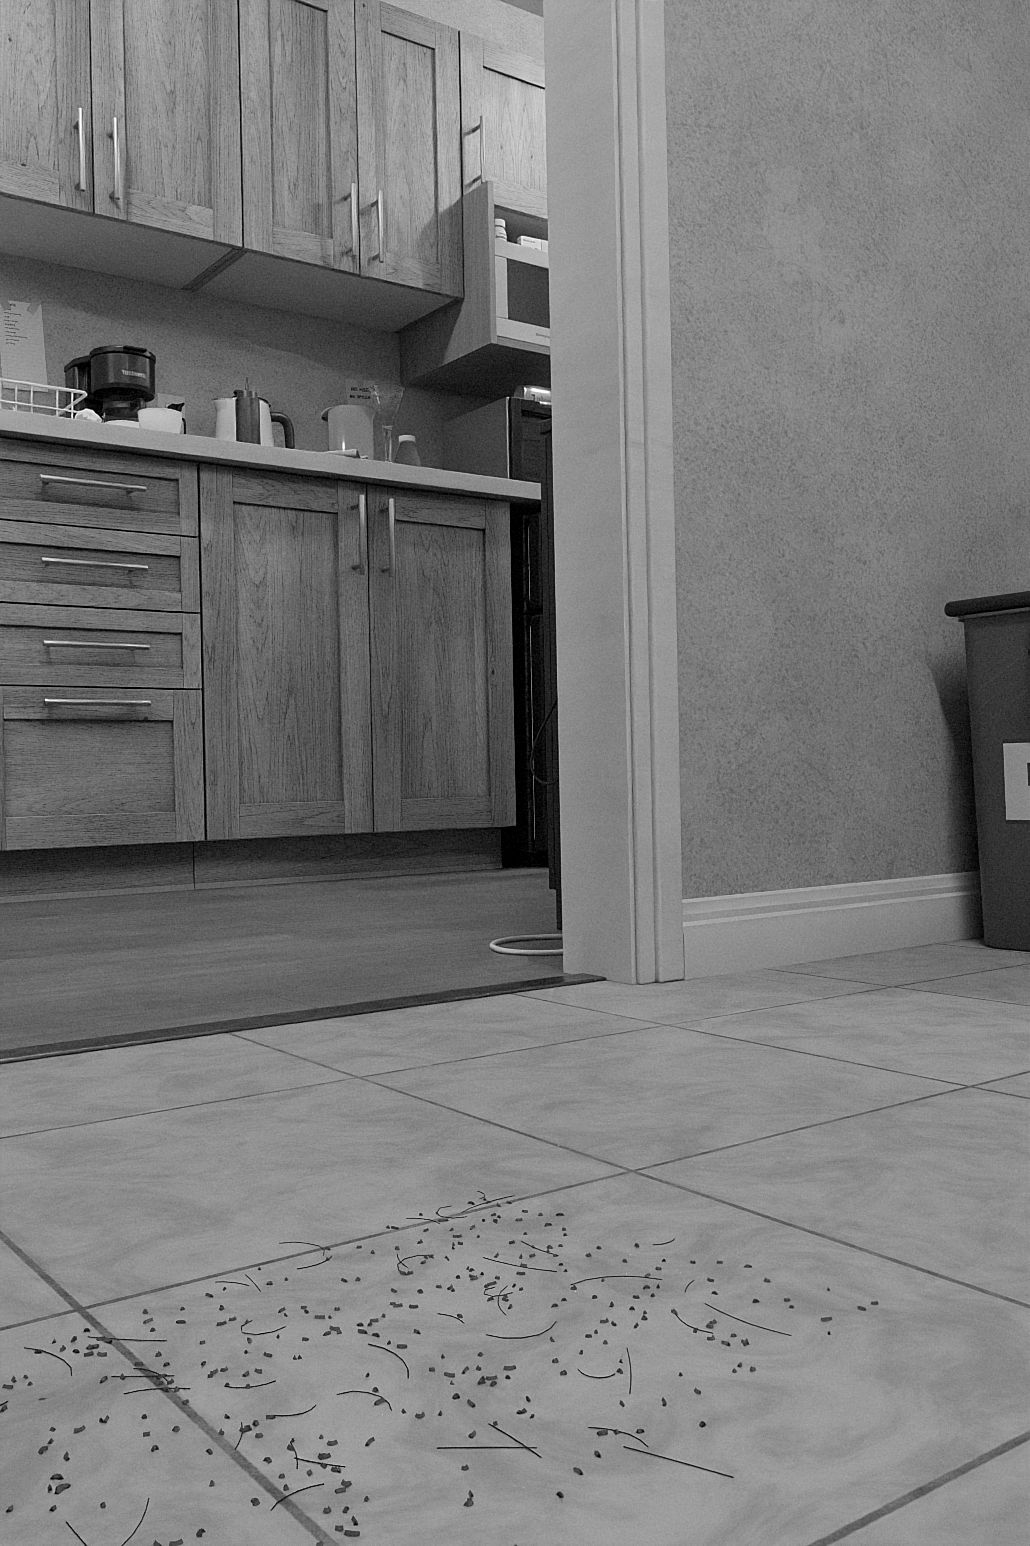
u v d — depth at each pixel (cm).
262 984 145.1
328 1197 70.8
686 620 144.9
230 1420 46.3
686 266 145.5
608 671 141.9
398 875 302.6
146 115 291.9
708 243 147.5
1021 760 157.1
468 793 307.9
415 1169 75.5
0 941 190.3
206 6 300.4
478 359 343.8
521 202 350.4
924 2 170.4
